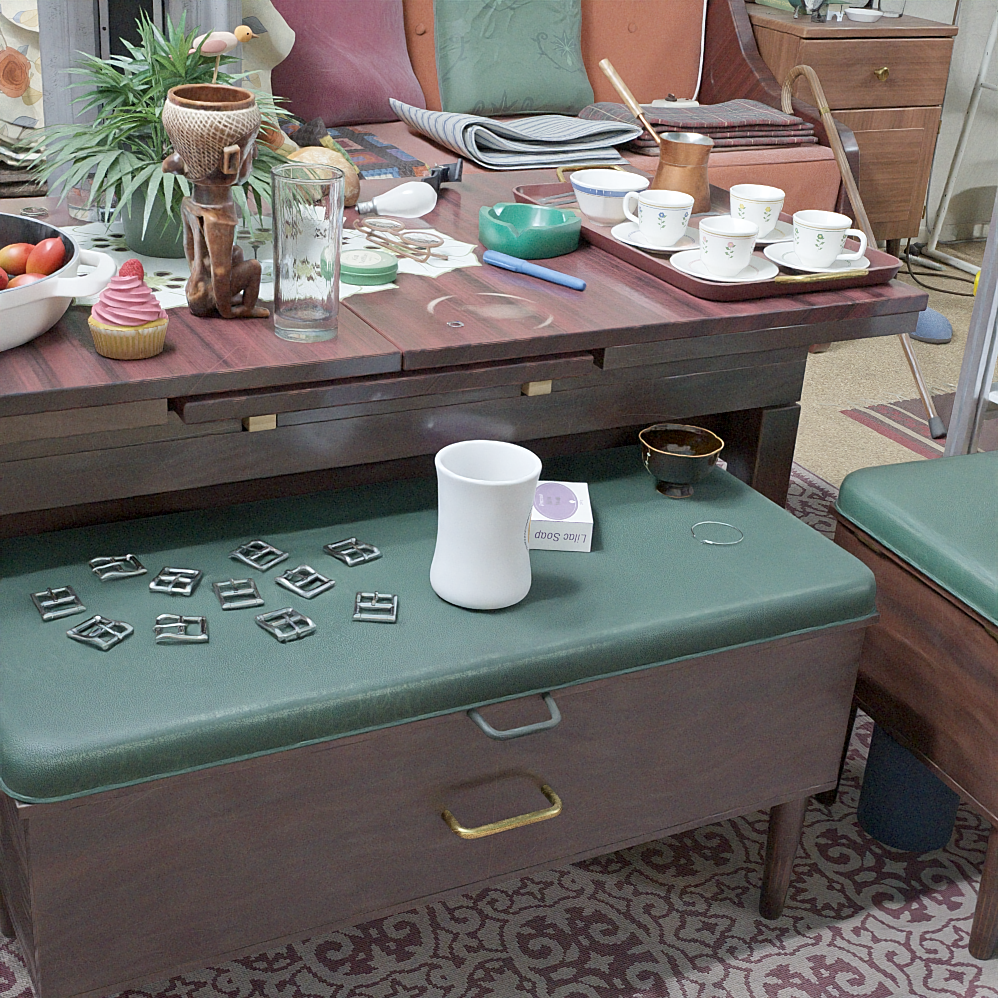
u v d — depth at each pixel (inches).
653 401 61.32
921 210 142.77
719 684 54.61
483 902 62.80
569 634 50.49
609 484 61.05
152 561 52.69
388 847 50.42
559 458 63.68
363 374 52.97
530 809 52.75
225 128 51.41
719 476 62.93
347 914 50.78
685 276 61.07
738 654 53.97
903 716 62.81
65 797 43.23
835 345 131.93
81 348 51.51
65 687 45.41
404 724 48.20
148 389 49.51
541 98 123.62
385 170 103.85
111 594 50.39
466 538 50.05
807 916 63.30
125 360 50.74
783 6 138.69
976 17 156.91
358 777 48.62
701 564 55.26
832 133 120.95
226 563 52.86
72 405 48.54
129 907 46.52
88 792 43.52
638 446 65.42
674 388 61.55
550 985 58.69
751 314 59.91
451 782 50.55
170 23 60.50
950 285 151.19
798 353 63.87
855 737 75.78
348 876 50.12
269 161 61.70
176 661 47.00
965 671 58.94
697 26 134.90
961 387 96.57
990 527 59.78
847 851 67.43
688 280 60.99
